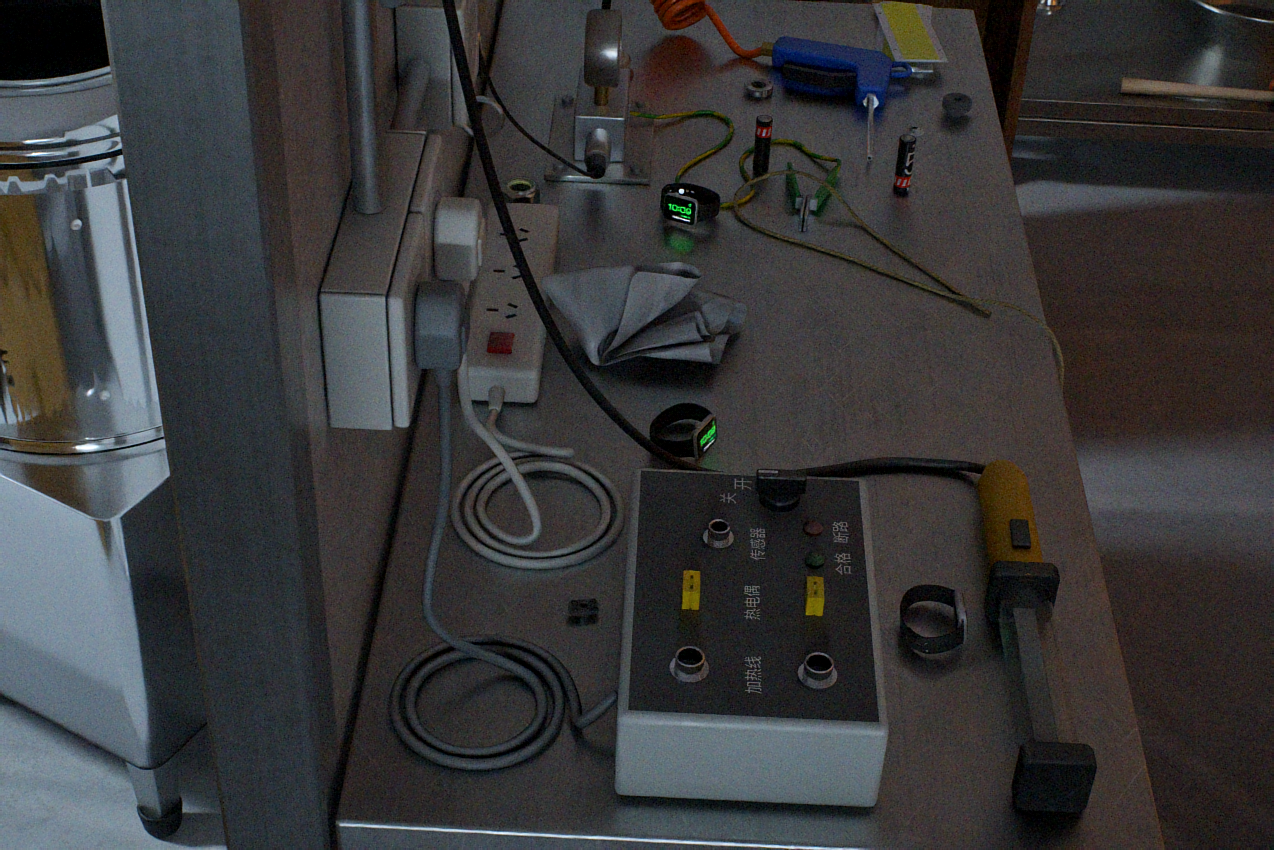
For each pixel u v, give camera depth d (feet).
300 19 2.934
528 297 4.724
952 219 5.274
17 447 6.300
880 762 3.509
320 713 3.416
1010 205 5.343
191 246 2.771
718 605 3.697
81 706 6.756
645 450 4.432
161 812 6.920
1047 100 10.359
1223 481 8.854
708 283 4.984
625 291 4.642
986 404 4.615
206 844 6.995
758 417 4.544
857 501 3.955
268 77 2.705
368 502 3.907
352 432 3.653
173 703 6.718
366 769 3.643
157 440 6.382
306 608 3.224
